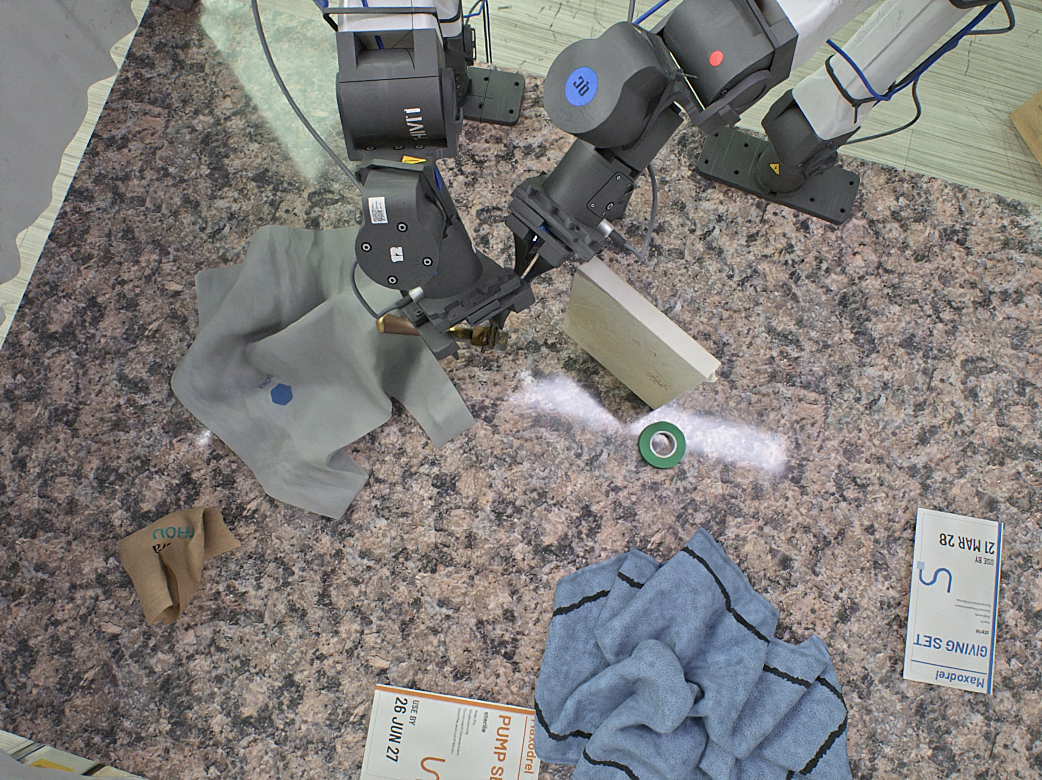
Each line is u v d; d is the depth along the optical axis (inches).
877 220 30.38
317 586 27.67
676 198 30.59
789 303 29.71
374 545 27.95
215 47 32.01
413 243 16.15
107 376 29.22
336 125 31.27
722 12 15.81
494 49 64.56
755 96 16.92
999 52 64.43
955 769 26.36
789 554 27.84
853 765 26.41
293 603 27.55
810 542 27.92
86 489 28.38
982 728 26.62
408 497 28.29
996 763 26.39
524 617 27.43
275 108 31.43
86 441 28.73
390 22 15.67
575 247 18.66
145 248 30.24
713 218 30.41
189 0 32.10
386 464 28.53
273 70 18.63
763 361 29.26
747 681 25.14
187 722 26.76
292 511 28.20
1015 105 63.44
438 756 25.71
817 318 29.59
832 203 30.09
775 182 29.26
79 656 27.20
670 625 26.61
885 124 63.10
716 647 26.85
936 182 30.70
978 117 63.22
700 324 29.56
